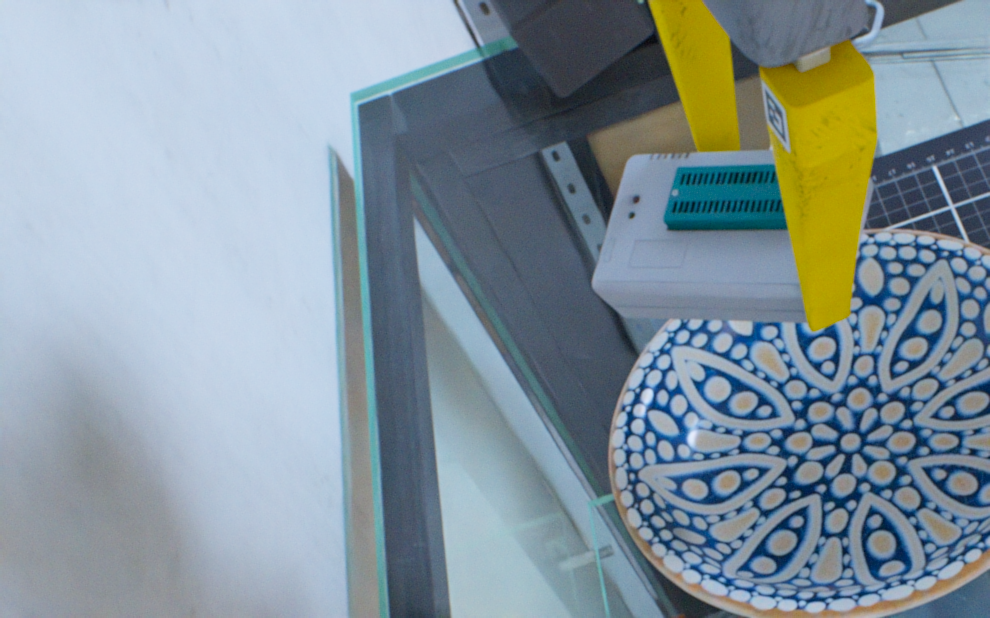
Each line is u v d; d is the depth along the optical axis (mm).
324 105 867
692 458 602
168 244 584
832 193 417
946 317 609
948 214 658
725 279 494
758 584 537
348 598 651
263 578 571
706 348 620
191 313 585
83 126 544
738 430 608
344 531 673
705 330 619
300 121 810
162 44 647
